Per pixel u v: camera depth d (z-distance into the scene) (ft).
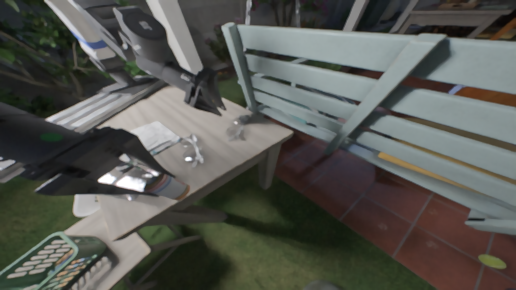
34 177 0.346
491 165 1.100
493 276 2.128
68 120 1.475
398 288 2.110
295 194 3.174
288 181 3.397
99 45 1.386
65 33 3.089
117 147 0.517
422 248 2.401
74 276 1.333
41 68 3.929
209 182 0.984
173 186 0.696
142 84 1.952
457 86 5.750
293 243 2.566
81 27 1.192
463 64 0.799
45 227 2.996
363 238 2.549
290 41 1.343
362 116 1.365
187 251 2.589
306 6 8.745
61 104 5.968
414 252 2.373
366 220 2.736
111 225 0.829
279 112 3.010
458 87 5.695
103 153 0.467
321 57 1.276
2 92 3.815
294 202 3.057
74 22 1.144
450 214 2.712
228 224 2.849
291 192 3.211
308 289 2.067
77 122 1.438
